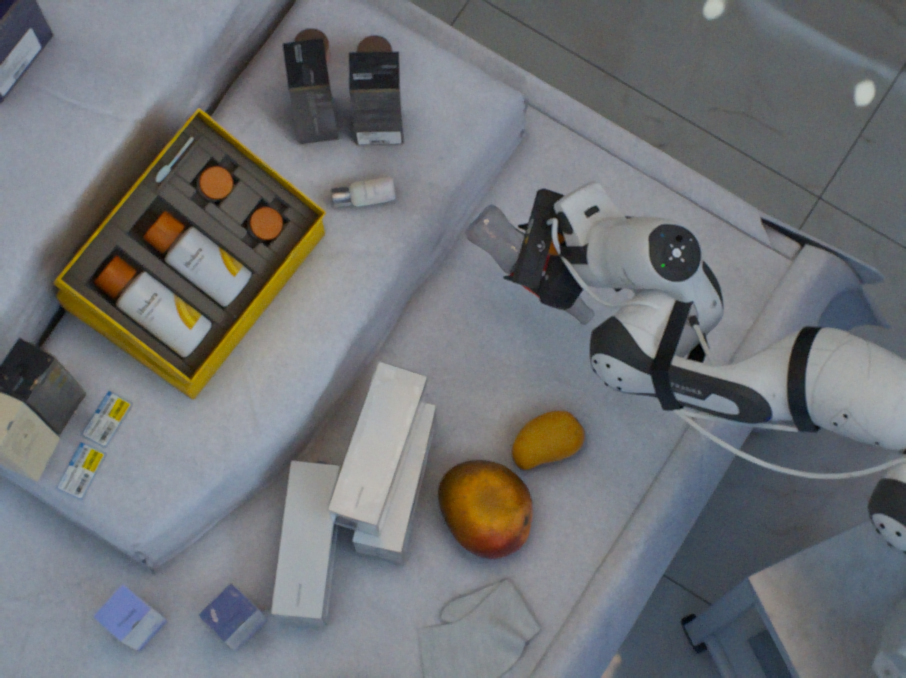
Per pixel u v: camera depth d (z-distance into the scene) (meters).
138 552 2.451
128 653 2.554
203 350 2.374
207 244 2.361
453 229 2.688
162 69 2.416
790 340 2.045
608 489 2.619
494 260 2.705
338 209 2.531
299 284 2.503
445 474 2.561
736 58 3.609
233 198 2.392
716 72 3.601
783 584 2.578
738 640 3.100
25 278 2.353
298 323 2.489
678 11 3.633
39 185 2.372
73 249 2.434
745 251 2.712
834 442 3.413
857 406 1.965
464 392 2.653
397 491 2.503
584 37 3.617
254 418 2.455
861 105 3.586
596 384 2.659
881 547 2.593
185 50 2.425
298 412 2.471
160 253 2.389
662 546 2.632
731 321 2.685
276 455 2.529
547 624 2.569
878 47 3.617
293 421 2.469
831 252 2.778
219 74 2.574
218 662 2.552
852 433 1.989
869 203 3.534
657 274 2.112
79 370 2.469
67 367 2.470
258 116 2.565
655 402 2.652
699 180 2.711
